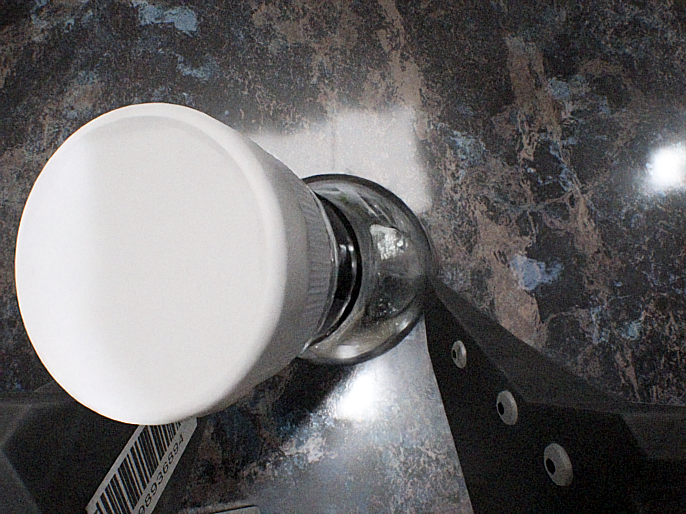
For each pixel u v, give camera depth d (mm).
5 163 306
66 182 57
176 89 314
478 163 316
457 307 105
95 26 317
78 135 56
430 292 119
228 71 317
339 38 322
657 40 329
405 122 317
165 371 53
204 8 321
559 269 310
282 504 289
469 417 96
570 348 305
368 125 316
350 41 322
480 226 311
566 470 62
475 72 322
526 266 309
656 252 313
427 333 122
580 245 312
